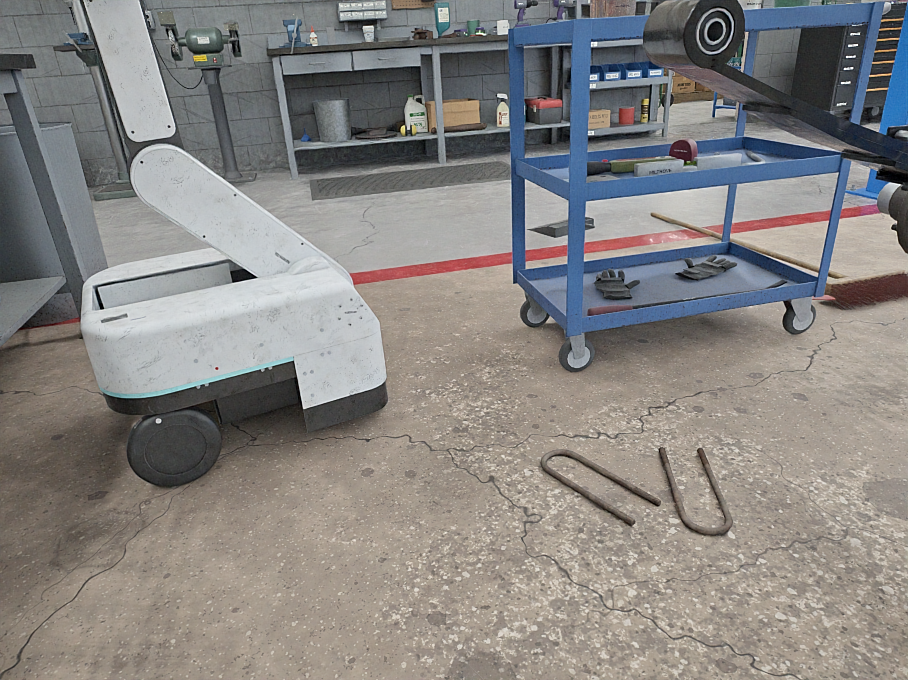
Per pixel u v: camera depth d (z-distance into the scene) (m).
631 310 1.606
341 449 1.426
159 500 1.296
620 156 1.870
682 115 6.968
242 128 5.044
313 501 1.264
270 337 1.293
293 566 1.105
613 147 5.183
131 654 0.958
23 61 1.767
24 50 4.505
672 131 5.844
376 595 1.035
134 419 1.603
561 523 1.164
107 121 4.497
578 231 1.474
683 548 1.090
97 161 4.898
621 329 1.927
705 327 1.904
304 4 4.796
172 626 1.002
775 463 1.288
